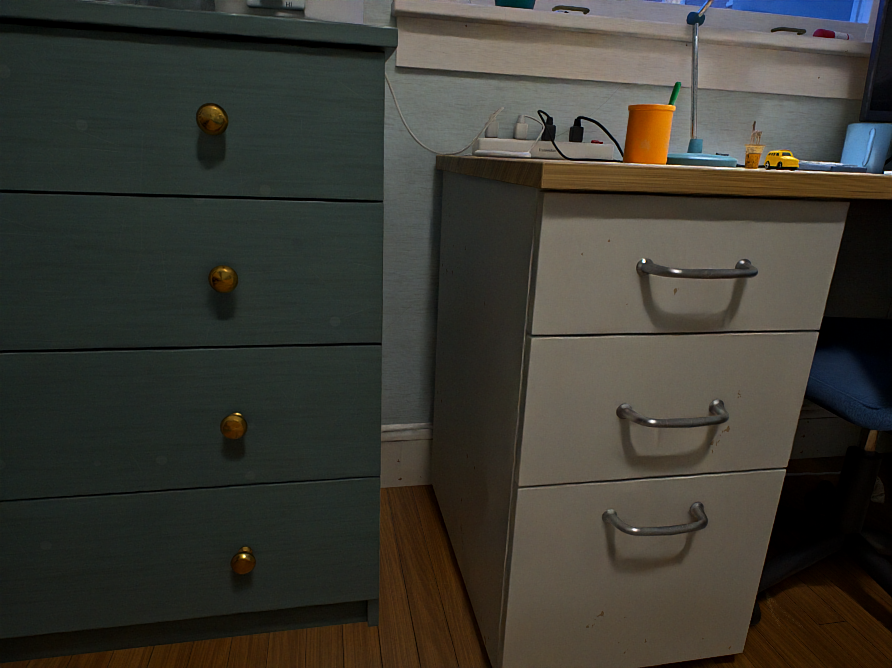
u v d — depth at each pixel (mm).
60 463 766
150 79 658
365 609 967
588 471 747
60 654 883
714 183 642
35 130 651
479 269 889
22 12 608
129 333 735
